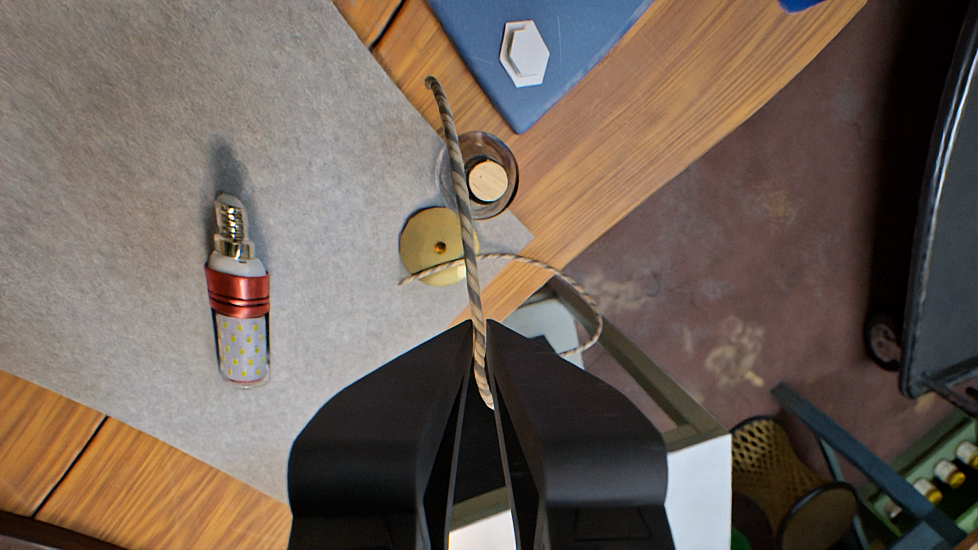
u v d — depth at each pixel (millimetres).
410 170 233
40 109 186
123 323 230
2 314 217
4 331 220
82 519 289
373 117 213
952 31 973
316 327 270
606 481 76
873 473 1186
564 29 208
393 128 218
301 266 245
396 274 268
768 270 1231
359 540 67
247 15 184
